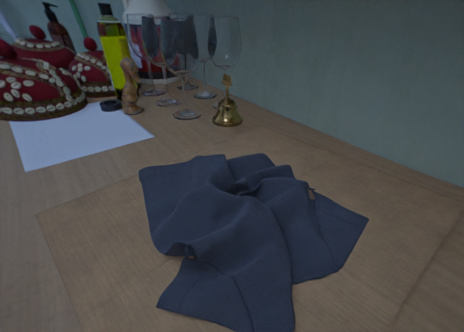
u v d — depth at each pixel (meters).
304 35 0.512
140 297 0.241
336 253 0.277
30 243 0.303
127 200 0.357
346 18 0.438
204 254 0.240
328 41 0.475
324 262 0.264
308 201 0.320
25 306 0.244
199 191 0.282
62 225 0.319
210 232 0.274
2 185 0.396
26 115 0.591
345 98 0.484
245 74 0.697
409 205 0.345
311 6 0.482
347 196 0.361
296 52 0.540
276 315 0.217
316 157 0.450
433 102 0.380
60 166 0.440
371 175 0.403
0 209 0.352
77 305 0.236
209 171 0.329
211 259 0.249
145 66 0.827
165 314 0.228
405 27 0.382
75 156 0.467
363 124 0.472
